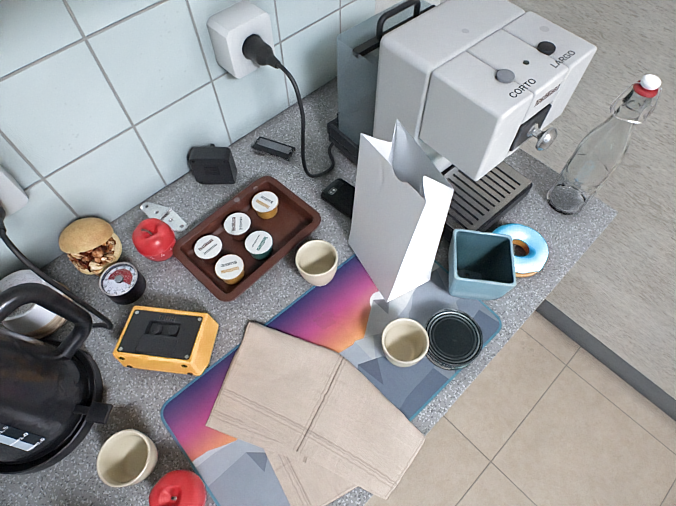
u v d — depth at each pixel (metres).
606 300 1.347
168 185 0.809
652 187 1.012
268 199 0.753
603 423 1.448
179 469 0.529
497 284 0.604
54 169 0.628
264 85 0.819
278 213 0.771
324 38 0.852
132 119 0.668
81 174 0.665
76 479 0.566
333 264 0.693
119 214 0.768
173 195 0.797
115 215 0.763
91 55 0.565
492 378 1.526
